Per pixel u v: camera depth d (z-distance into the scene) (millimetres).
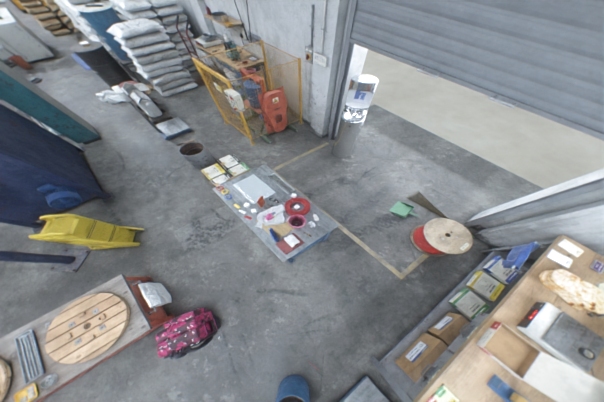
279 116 3072
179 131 3378
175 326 1700
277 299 2147
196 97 4058
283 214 1805
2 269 2303
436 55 1533
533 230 1914
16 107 2574
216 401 1733
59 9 5174
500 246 2332
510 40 1228
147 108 3306
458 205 2756
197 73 4539
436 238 2186
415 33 1530
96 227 2071
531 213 1929
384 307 2109
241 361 1875
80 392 1762
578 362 1158
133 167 3098
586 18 1007
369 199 2804
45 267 2316
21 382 1498
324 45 2119
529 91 1316
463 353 1261
